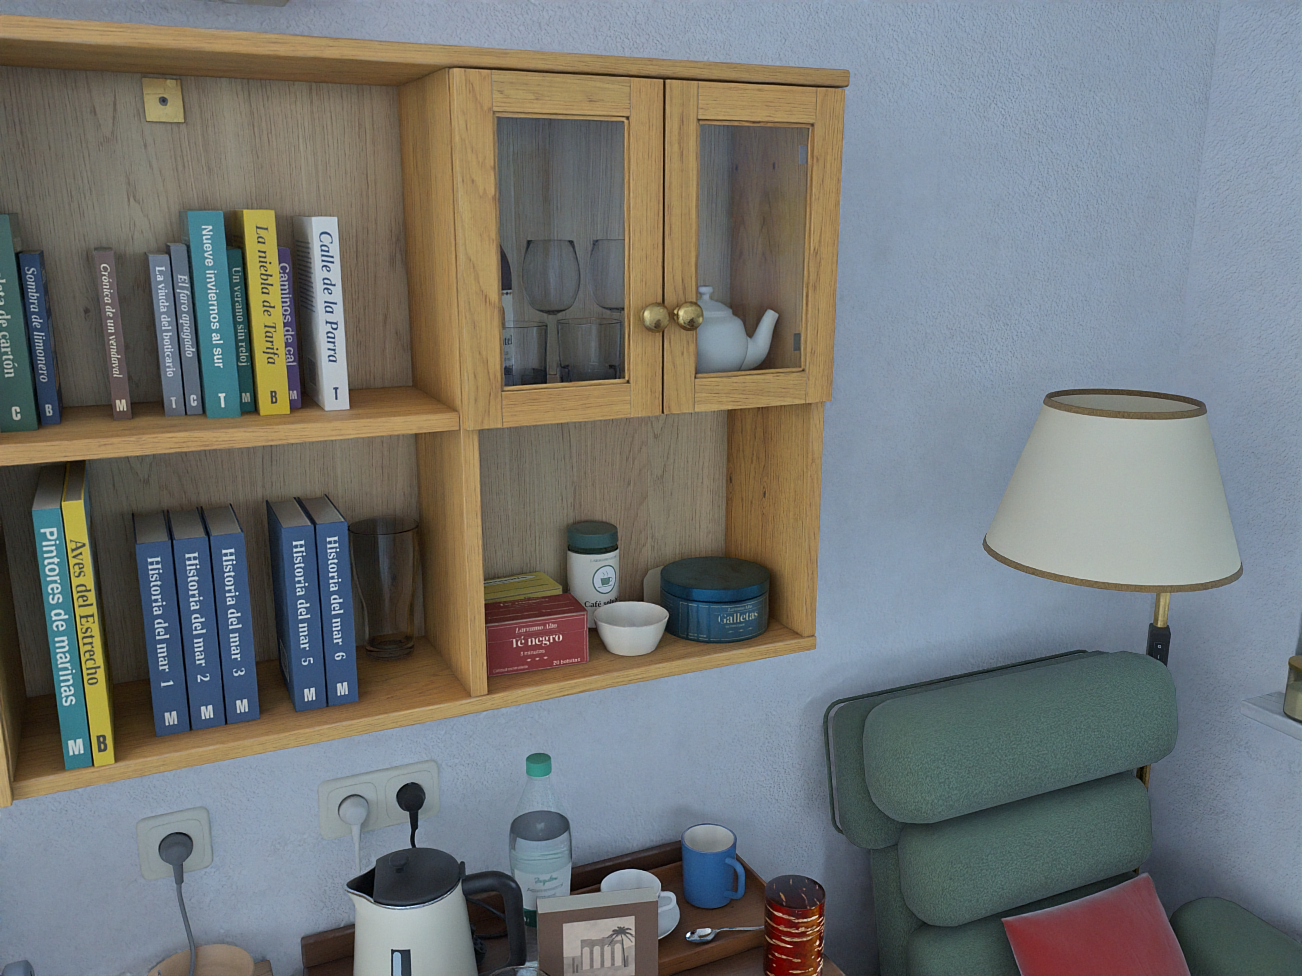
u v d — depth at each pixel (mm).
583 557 1523
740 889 1629
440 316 1293
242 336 1244
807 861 1926
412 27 1367
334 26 1330
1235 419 1946
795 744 1859
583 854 1731
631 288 1290
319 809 1529
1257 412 1907
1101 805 1799
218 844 1486
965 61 1709
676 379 1340
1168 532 1469
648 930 1338
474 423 1246
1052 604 2039
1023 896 1736
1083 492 1499
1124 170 1887
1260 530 1924
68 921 1427
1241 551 1961
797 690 1837
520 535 1561
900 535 1857
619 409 1317
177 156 1283
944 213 1754
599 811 1726
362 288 1399
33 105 1215
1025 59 1755
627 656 1462
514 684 1376
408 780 1568
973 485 1900
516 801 1661
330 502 1358
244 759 1476
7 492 1285
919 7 1655
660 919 1625
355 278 1393
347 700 1322
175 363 1222
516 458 1534
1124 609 2122
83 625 1140
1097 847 1789
